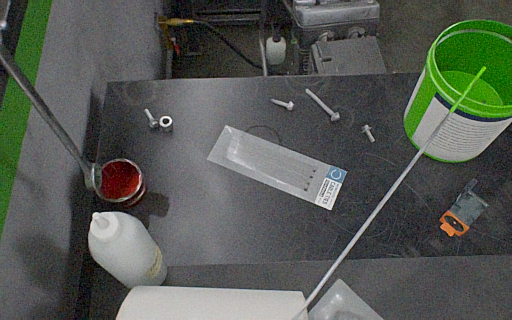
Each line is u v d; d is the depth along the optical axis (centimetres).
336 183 86.4
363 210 84.2
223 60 205.7
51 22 80.6
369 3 136.5
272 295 62.5
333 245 81.3
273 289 77.6
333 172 87.5
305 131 91.7
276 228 82.8
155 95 95.7
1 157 63.2
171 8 207.1
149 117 92.1
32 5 73.7
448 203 84.7
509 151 89.4
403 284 77.9
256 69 203.4
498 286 77.6
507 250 80.8
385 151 89.6
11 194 65.5
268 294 62.8
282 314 58.3
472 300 76.6
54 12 82.0
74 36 91.0
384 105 94.3
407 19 215.8
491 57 83.7
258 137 91.1
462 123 76.2
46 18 78.7
